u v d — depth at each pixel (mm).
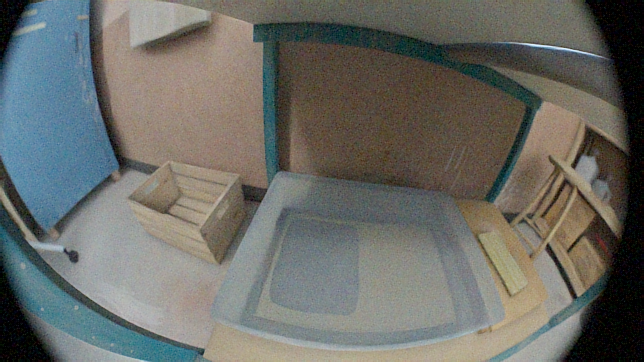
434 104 576
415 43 423
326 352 244
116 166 898
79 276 317
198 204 885
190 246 587
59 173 429
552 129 424
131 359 188
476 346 175
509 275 268
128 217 710
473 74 416
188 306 446
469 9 129
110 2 421
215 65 630
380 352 234
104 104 818
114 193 832
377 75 571
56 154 403
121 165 1105
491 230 437
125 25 522
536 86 259
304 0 258
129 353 75
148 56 622
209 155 868
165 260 578
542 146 491
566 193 423
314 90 637
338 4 266
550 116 402
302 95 653
